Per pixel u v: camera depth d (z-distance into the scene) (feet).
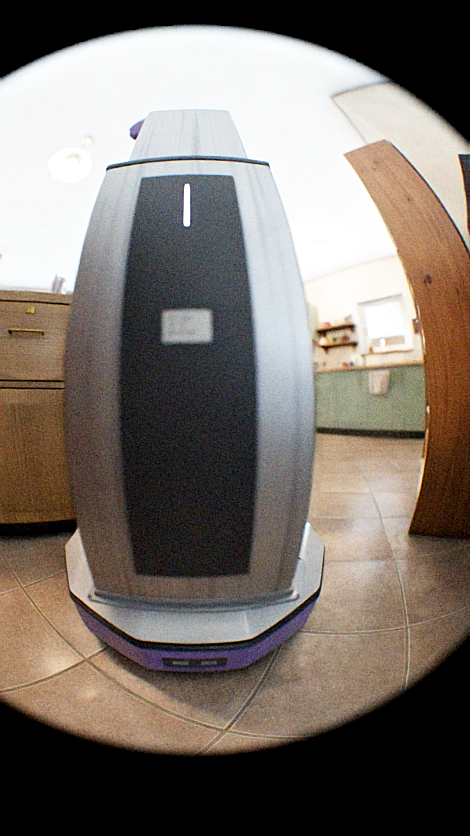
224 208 0.731
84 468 0.700
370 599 0.920
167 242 0.723
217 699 0.356
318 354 11.196
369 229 5.872
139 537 0.685
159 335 0.710
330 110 1.493
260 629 0.620
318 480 4.020
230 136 0.844
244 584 0.684
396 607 0.675
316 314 10.967
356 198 4.526
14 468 1.895
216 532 0.687
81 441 0.704
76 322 0.718
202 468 0.695
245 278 0.718
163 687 0.459
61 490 2.182
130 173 0.749
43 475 2.082
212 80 1.321
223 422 0.701
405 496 2.435
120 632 0.622
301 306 0.723
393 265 7.077
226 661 0.549
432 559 0.935
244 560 0.682
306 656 0.600
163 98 1.896
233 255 0.720
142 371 0.705
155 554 0.682
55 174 2.934
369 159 1.442
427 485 1.520
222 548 0.684
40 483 2.050
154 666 0.548
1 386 1.887
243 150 0.836
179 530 0.687
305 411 0.710
